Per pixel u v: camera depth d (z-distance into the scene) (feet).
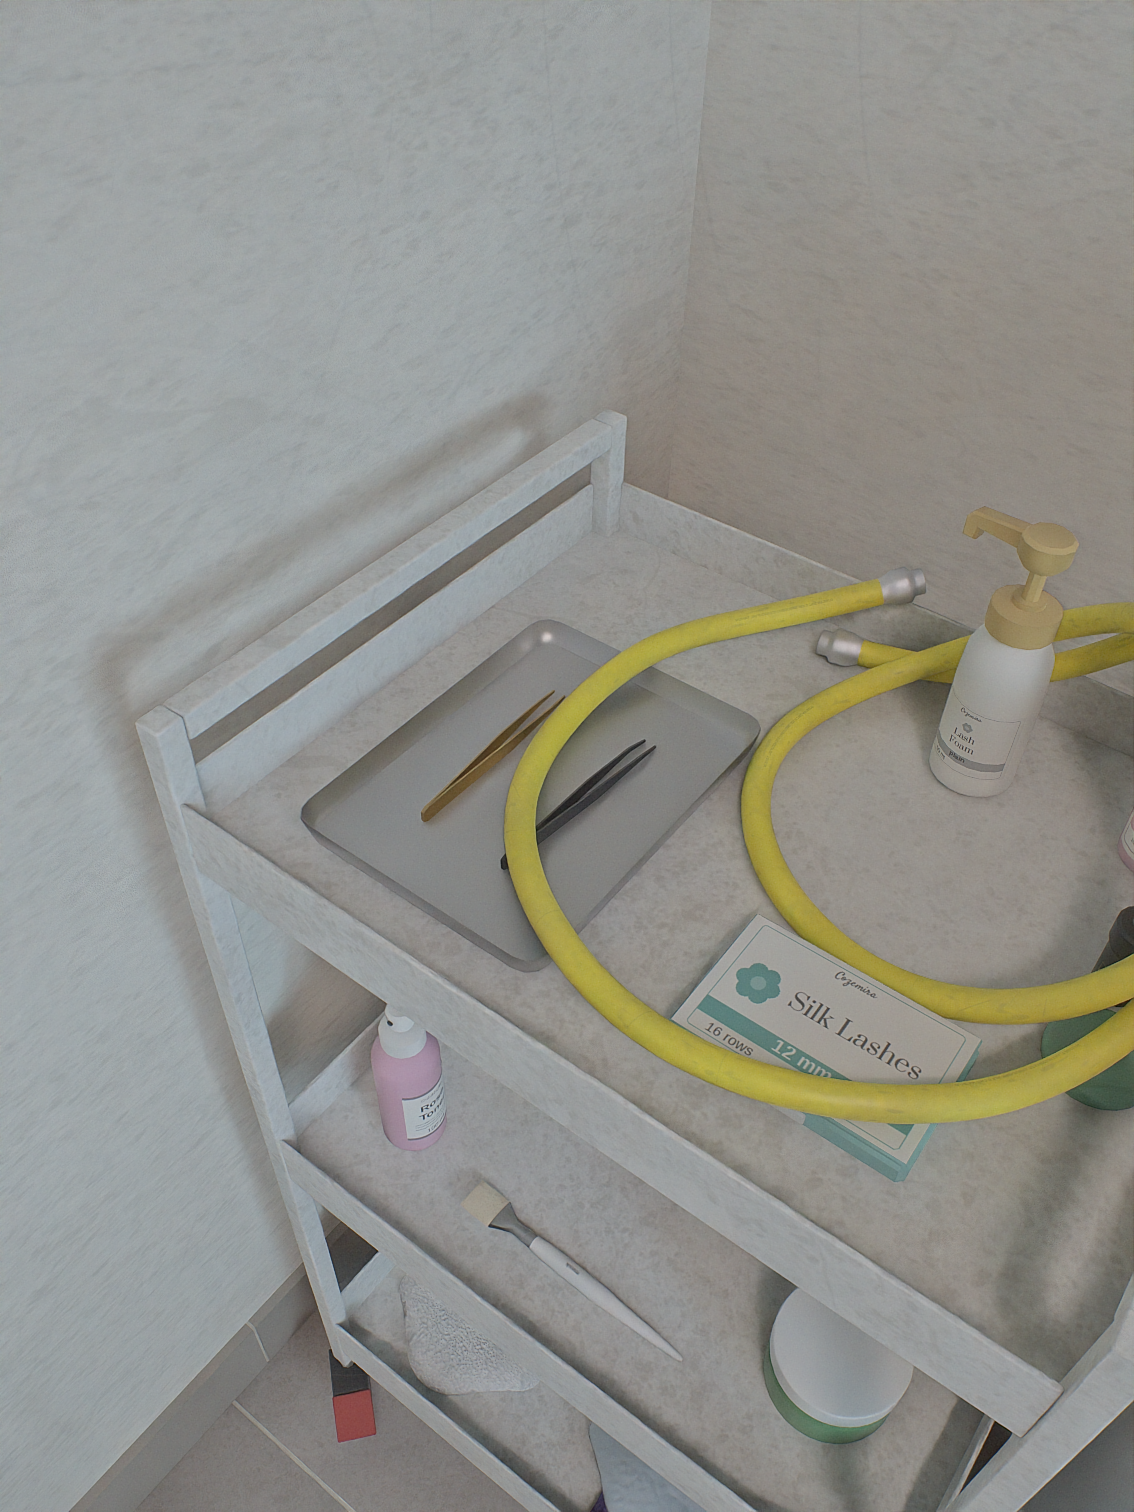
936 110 2.419
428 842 1.965
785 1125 1.641
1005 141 2.374
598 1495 3.183
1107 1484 2.133
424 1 1.948
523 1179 2.694
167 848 2.370
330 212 1.992
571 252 2.568
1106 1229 1.545
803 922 1.833
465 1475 3.562
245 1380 3.687
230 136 1.773
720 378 3.102
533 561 2.475
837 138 2.573
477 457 2.625
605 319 2.784
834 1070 1.636
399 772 2.075
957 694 1.984
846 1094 1.556
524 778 1.977
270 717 2.020
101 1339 2.968
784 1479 2.276
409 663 2.279
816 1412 2.225
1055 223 2.404
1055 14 2.195
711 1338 2.460
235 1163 3.123
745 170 2.740
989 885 1.946
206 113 1.723
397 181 2.080
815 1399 2.226
